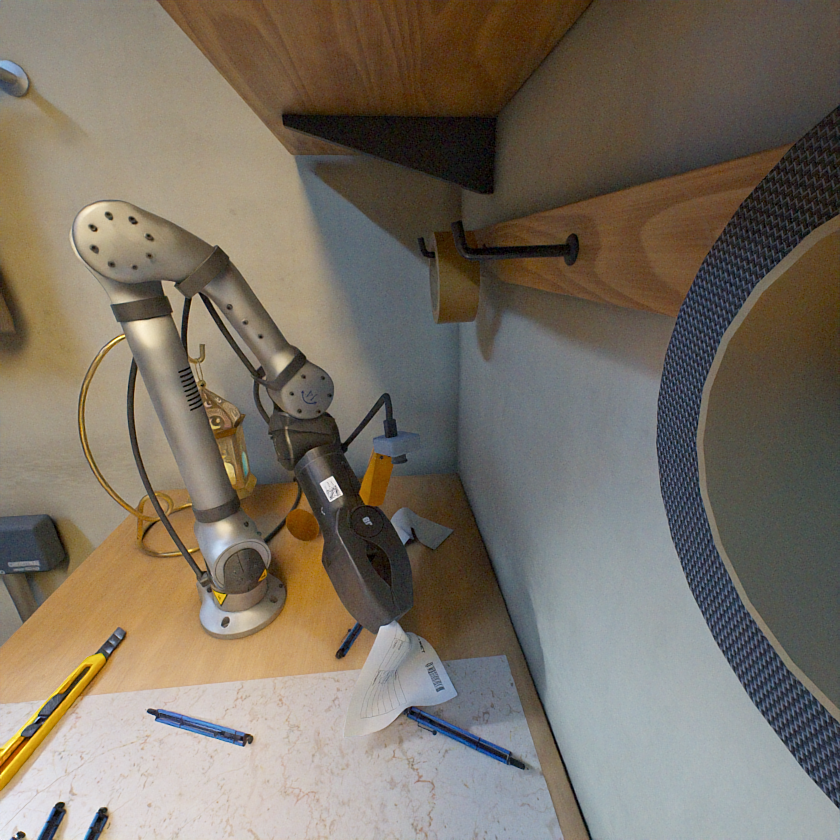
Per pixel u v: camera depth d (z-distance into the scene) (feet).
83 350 2.553
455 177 1.722
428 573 2.057
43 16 2.003
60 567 3.068
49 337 2.509
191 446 1.487
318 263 2.507
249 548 1.623
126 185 2.276
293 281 2.529
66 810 1.187
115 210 1.153
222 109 2.198
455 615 1.815
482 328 2.088
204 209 2.351
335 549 1.552
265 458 2.919
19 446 2.724
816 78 0.466
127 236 1.177
